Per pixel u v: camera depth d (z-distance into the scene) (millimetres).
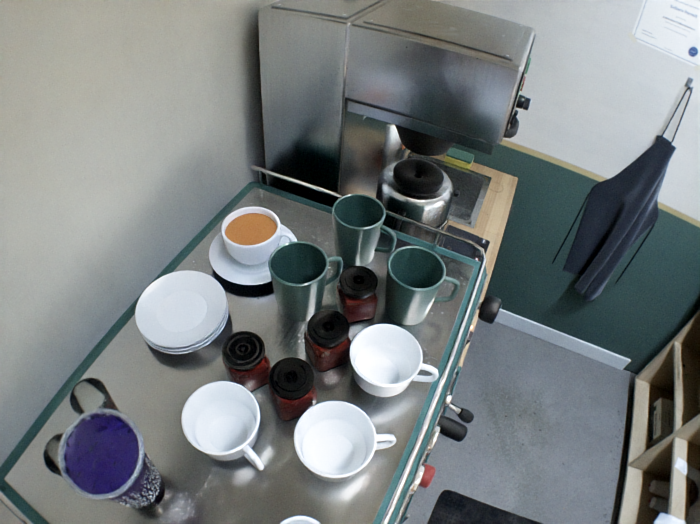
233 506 475
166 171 741
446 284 730
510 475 1805
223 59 760
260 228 702
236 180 974
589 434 1937
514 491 1753
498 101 649
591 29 1237
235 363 530
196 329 610
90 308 670
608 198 1626
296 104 819
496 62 608
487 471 1818
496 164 1774
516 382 2133
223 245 735
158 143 693
